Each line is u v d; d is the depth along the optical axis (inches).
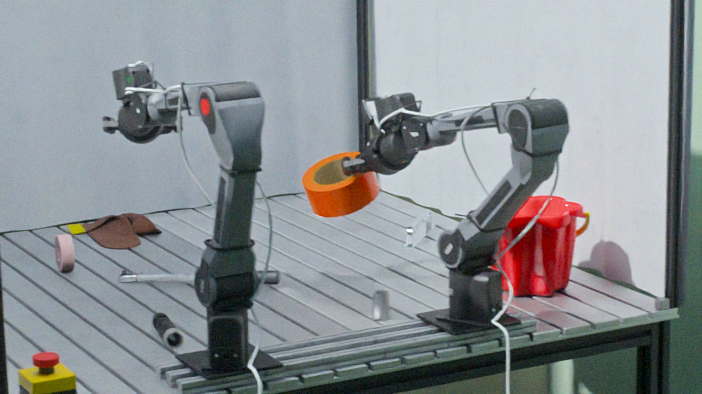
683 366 164.05
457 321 120.47
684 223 125.82
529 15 139.60
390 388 117.39
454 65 150.30
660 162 127.13
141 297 131.48
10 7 147.45
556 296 129.76
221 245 110.77
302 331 122.92
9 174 150.07
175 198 157.38
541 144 112.60
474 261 120.18
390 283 133.80
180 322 125.41
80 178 153.38
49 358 108.16
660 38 125.44
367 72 162.13
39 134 150.62
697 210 159.65
